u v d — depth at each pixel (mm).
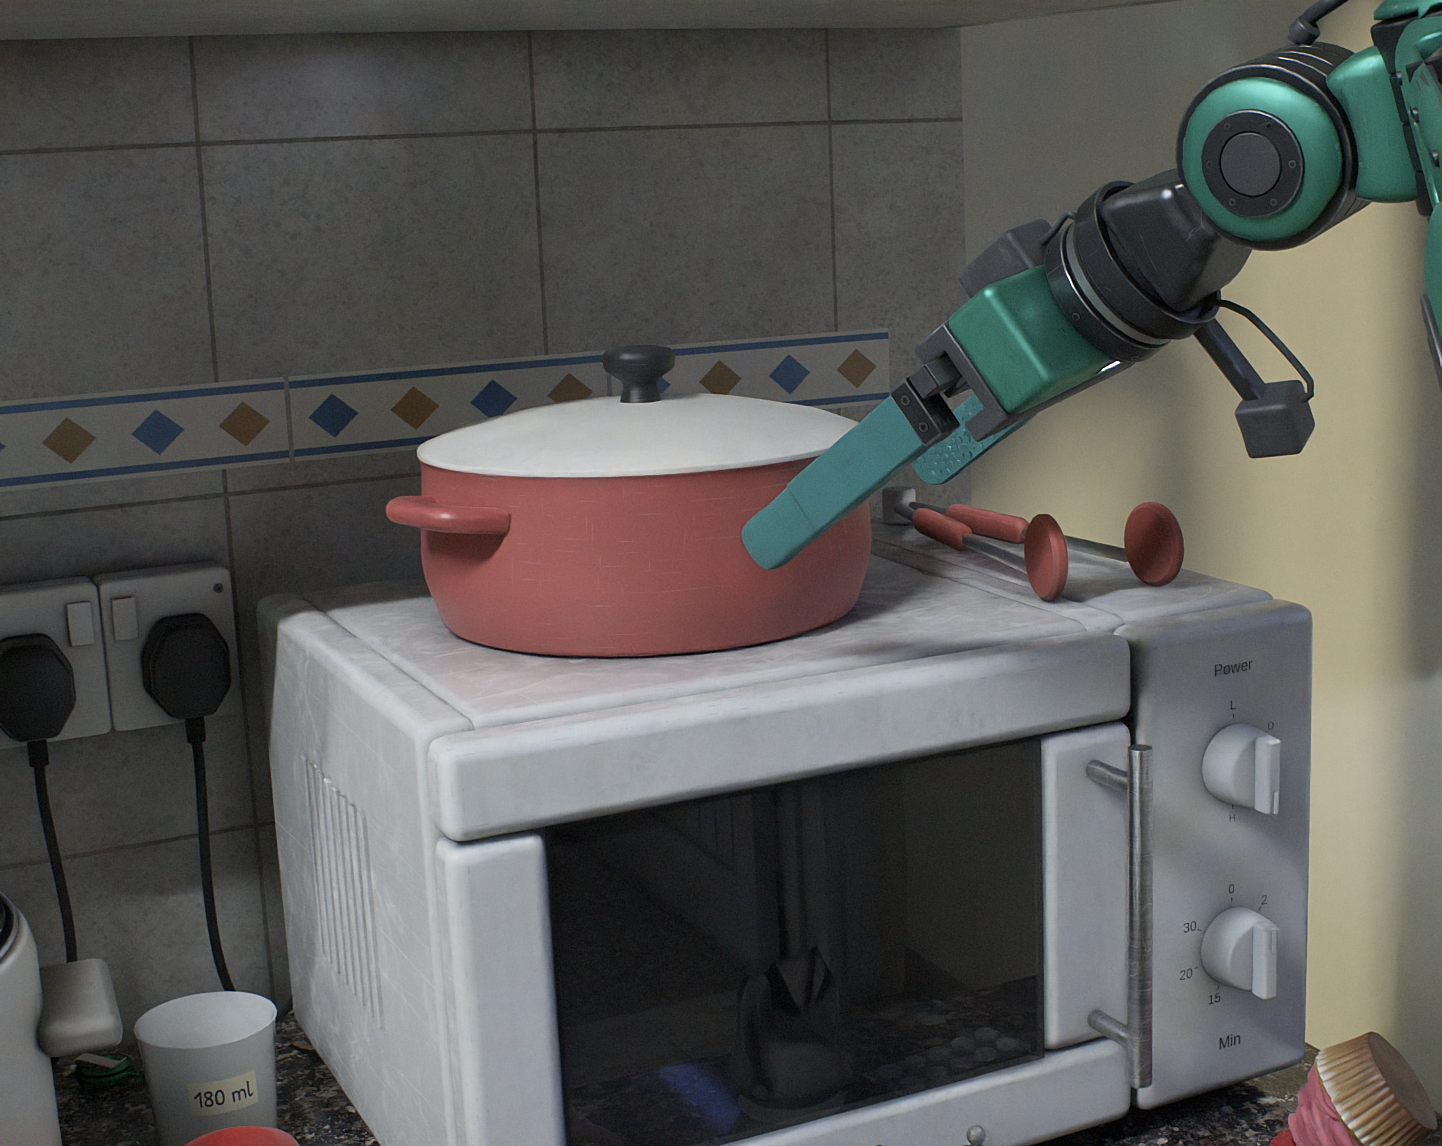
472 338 1235
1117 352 830
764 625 981
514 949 864
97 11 935
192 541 1175
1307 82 740
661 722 882
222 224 1156
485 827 850
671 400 1052
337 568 1218
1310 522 1575
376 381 1211
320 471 1204
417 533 1238
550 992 876
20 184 1102
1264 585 1563
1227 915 1038
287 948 1237
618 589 952
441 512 951
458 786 842
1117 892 1010
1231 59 1477
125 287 1137
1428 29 674
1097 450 1472
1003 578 1129
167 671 1125
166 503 1165
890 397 833
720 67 1283
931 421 823
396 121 1194
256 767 1212
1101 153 1436
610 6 1056
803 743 914
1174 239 787
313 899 1095
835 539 1003
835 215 1336
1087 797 992
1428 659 1655
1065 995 1005
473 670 957
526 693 913
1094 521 1480
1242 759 1006
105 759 1170
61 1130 1088
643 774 880
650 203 1275
